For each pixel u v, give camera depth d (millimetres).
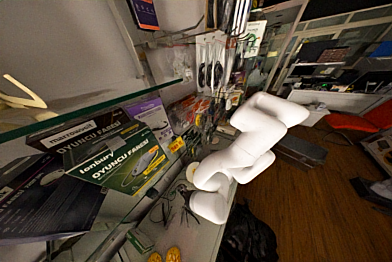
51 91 173
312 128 2198
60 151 172
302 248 907
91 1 175
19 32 136
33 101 94
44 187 142
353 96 2012
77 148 150
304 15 2849
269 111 288
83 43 184
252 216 912
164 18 288
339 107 2215
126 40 225
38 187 136
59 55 167
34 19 141
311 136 2008
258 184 1374
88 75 202
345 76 2442
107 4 192
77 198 177
